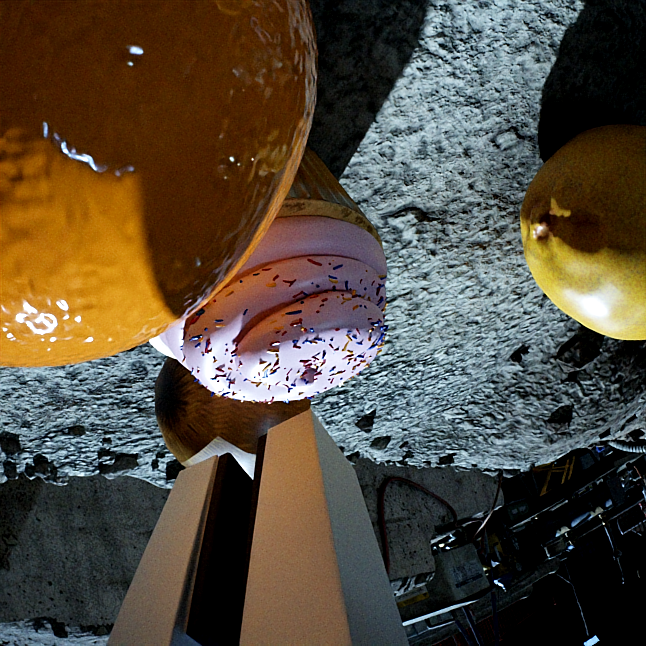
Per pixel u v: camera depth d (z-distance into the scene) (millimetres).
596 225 136
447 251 202
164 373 172
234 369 122
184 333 120
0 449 221
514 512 5322
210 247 57
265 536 54
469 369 309
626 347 318
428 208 179
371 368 266
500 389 343
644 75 148
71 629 805
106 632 854
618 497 2830
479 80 138
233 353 114
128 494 1024
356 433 335
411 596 1673
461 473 1745
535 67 138
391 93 134
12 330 50
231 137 50
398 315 231
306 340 110
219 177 51
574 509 3017
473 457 399
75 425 224
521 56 133
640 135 134
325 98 130
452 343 271
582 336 308
